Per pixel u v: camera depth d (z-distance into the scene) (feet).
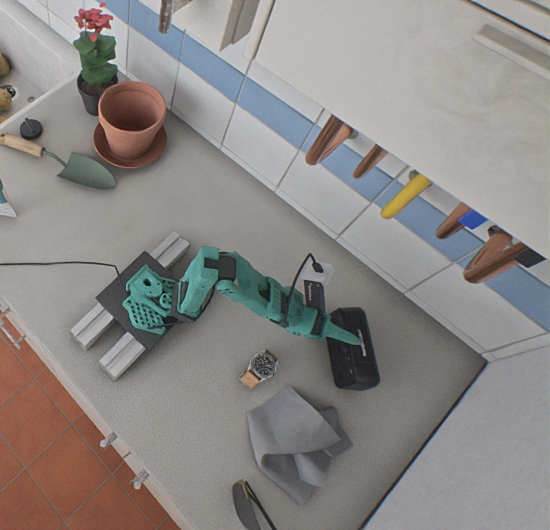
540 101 0.972
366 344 2.636
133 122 3.644
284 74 1.433
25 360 5.840
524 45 0.931
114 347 2.812
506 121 1.044
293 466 2.603
